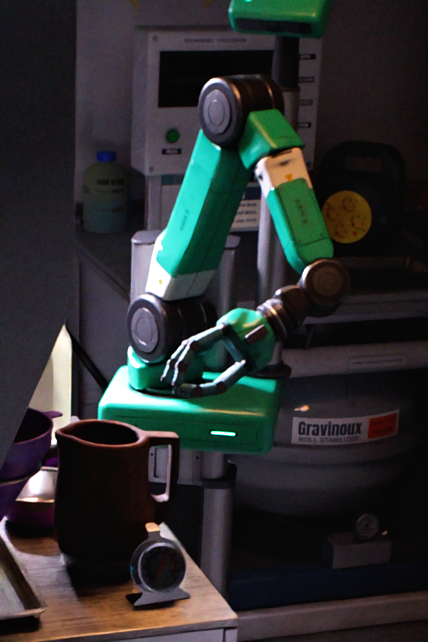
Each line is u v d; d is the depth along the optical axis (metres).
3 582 1.950
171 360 2.265
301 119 3.445
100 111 4.228
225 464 2.816
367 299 3.540
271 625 3.902
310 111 3.444
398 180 3.854
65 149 1.584
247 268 3.812
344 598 3.983
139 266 2.668
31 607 1.878
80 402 4.571
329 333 4.015
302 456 3.907
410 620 4.021
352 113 4.438
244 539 4.484
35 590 1.889
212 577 2.889
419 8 4.364
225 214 2.424
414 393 4.035
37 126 1.566
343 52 4.355
